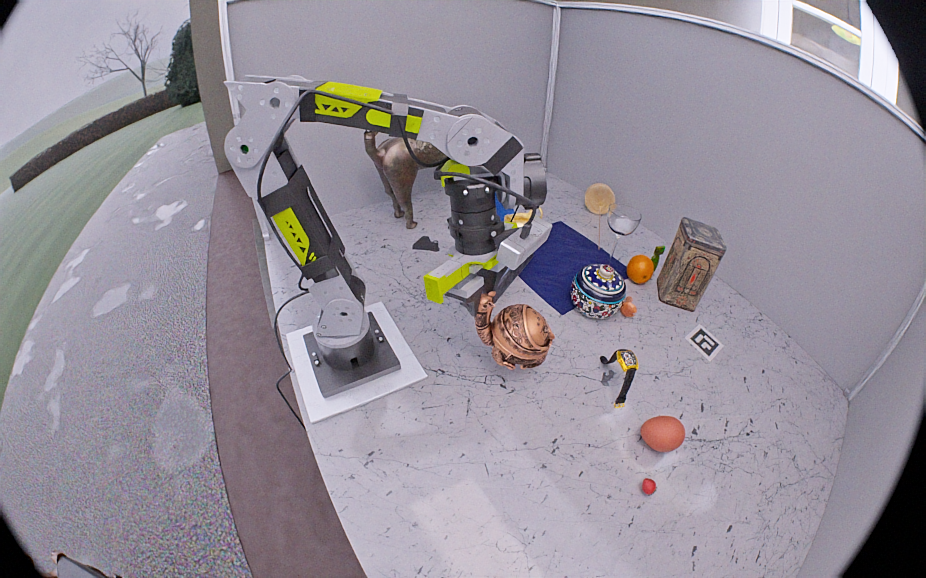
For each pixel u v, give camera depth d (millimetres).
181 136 7077
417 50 821
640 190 939
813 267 468
